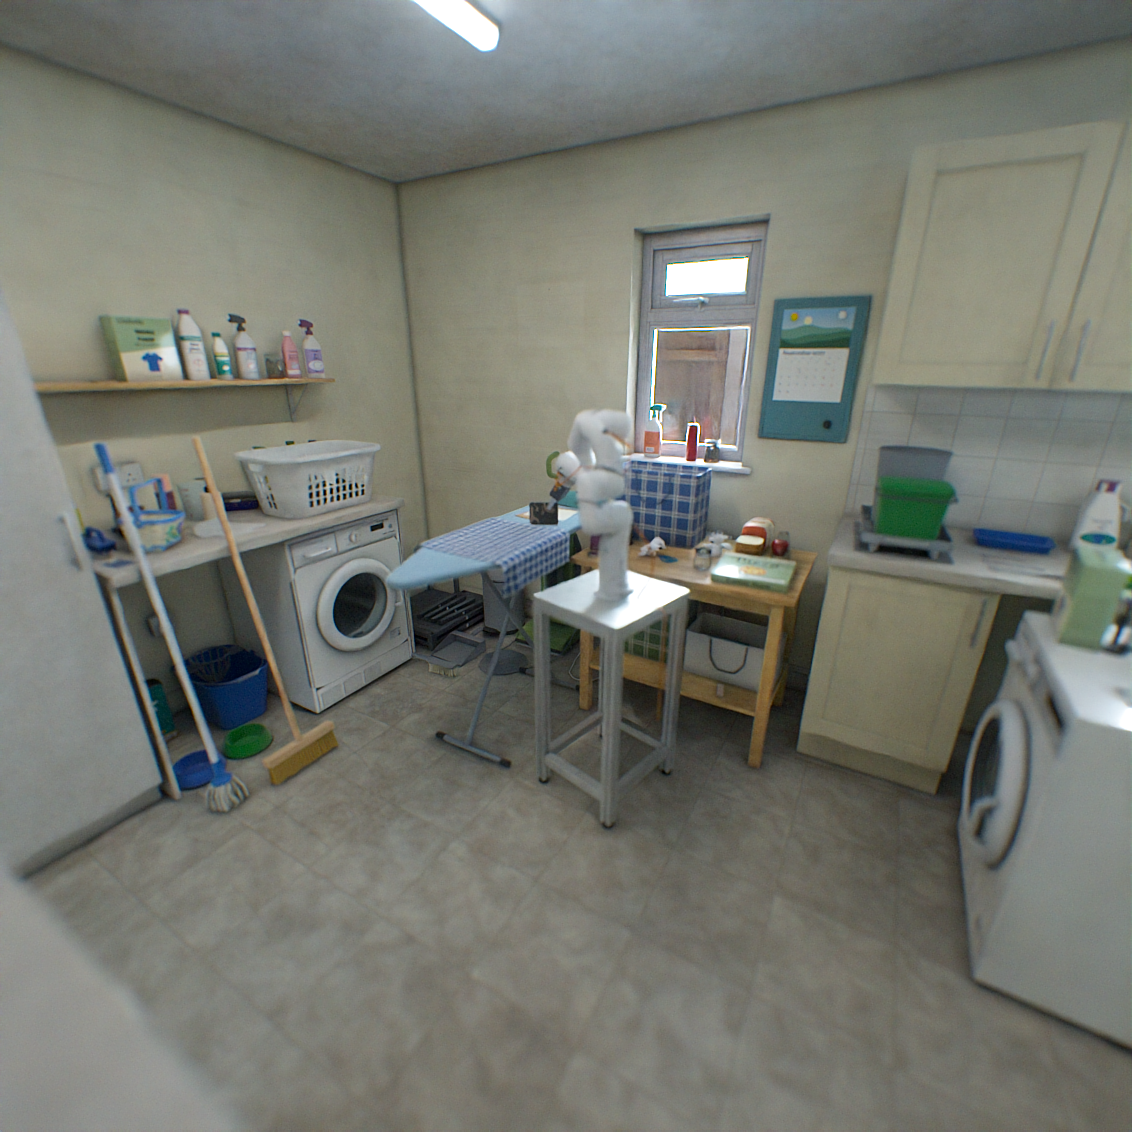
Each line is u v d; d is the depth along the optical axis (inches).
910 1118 46.28
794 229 85.46
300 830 74.52
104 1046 20.43
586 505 66.74
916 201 67.84
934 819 77.08
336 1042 51.24
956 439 83.15
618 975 57.12
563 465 81.80
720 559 85.83
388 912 63.49
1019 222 64.07
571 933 61.32
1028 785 52.97
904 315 71.93
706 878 68.02
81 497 81.47
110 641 68.66
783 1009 54.17
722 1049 50.95
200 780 81.89
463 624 129.30
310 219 103.78
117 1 58.47
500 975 57.03
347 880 67.38
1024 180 62.80
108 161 77.13
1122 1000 49.58
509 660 117.16
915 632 74.00
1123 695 47.27
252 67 71.70
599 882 67.40
